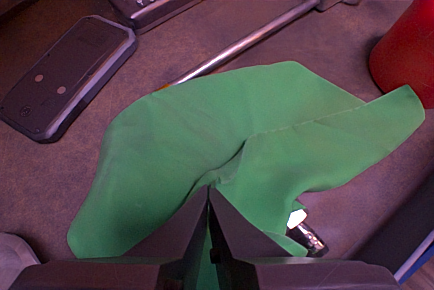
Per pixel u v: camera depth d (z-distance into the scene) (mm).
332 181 175
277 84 214
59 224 188
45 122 195
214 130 174
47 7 253
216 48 235
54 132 197
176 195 135
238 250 73
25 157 204
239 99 198
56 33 242
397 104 203
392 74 201
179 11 243
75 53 214
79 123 213
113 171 146
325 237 186
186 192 139
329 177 174
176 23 244
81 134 210
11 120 197
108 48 215
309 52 234
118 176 140
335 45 237
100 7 252
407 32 175
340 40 239
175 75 226
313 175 170
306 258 62
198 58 232
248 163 186
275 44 237
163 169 141
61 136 210
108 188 135
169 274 57
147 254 70
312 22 245
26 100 201
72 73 208
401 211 184
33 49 237
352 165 187
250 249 73
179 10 242
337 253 183
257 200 169
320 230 188
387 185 197
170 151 150
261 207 164
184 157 150
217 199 107
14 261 172
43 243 184
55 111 198
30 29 244
